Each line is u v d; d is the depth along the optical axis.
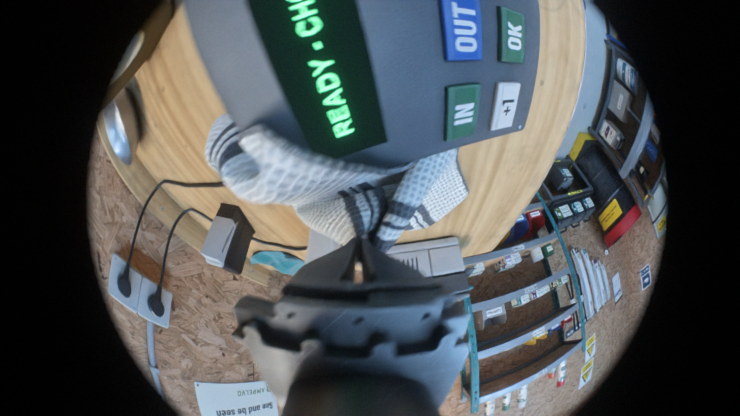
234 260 0.225
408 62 0.066
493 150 0.169
